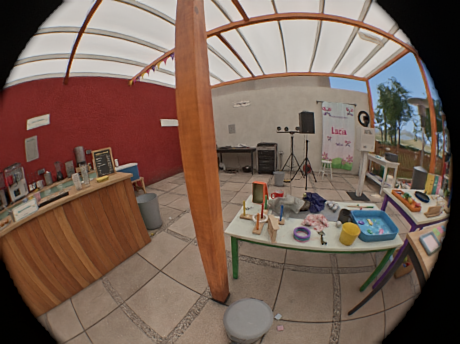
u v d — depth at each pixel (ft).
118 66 6.389
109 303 1.938
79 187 2.739
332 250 1.735
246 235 2.563
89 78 5.649
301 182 9.832
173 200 8.854
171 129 14.422
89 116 6.634
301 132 8.288
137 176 9.560
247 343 1.262
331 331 0.931
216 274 2.097
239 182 11.244
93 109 6.788
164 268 3.674
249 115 13.562
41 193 3.102
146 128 11.561
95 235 2.936
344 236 1.678
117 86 8.060
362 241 1.536
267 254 4.019
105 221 3.320
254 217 3.045
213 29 4.671
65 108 4.719
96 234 2.973
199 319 2.077
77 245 2.305
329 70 8.062
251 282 3.078
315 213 2.839
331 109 9.323
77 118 5.798
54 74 2.686
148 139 11.927
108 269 3.084
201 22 1.136
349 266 2.457
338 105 8.784
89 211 2.855
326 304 1.725
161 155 13.547
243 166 15.567
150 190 11.011
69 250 2.013
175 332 1.659
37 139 3.174
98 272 2.709
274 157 11.633
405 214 1.072
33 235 0.991
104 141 8.130
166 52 6.304
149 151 12.177
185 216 6.873
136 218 4.416
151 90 11.238
